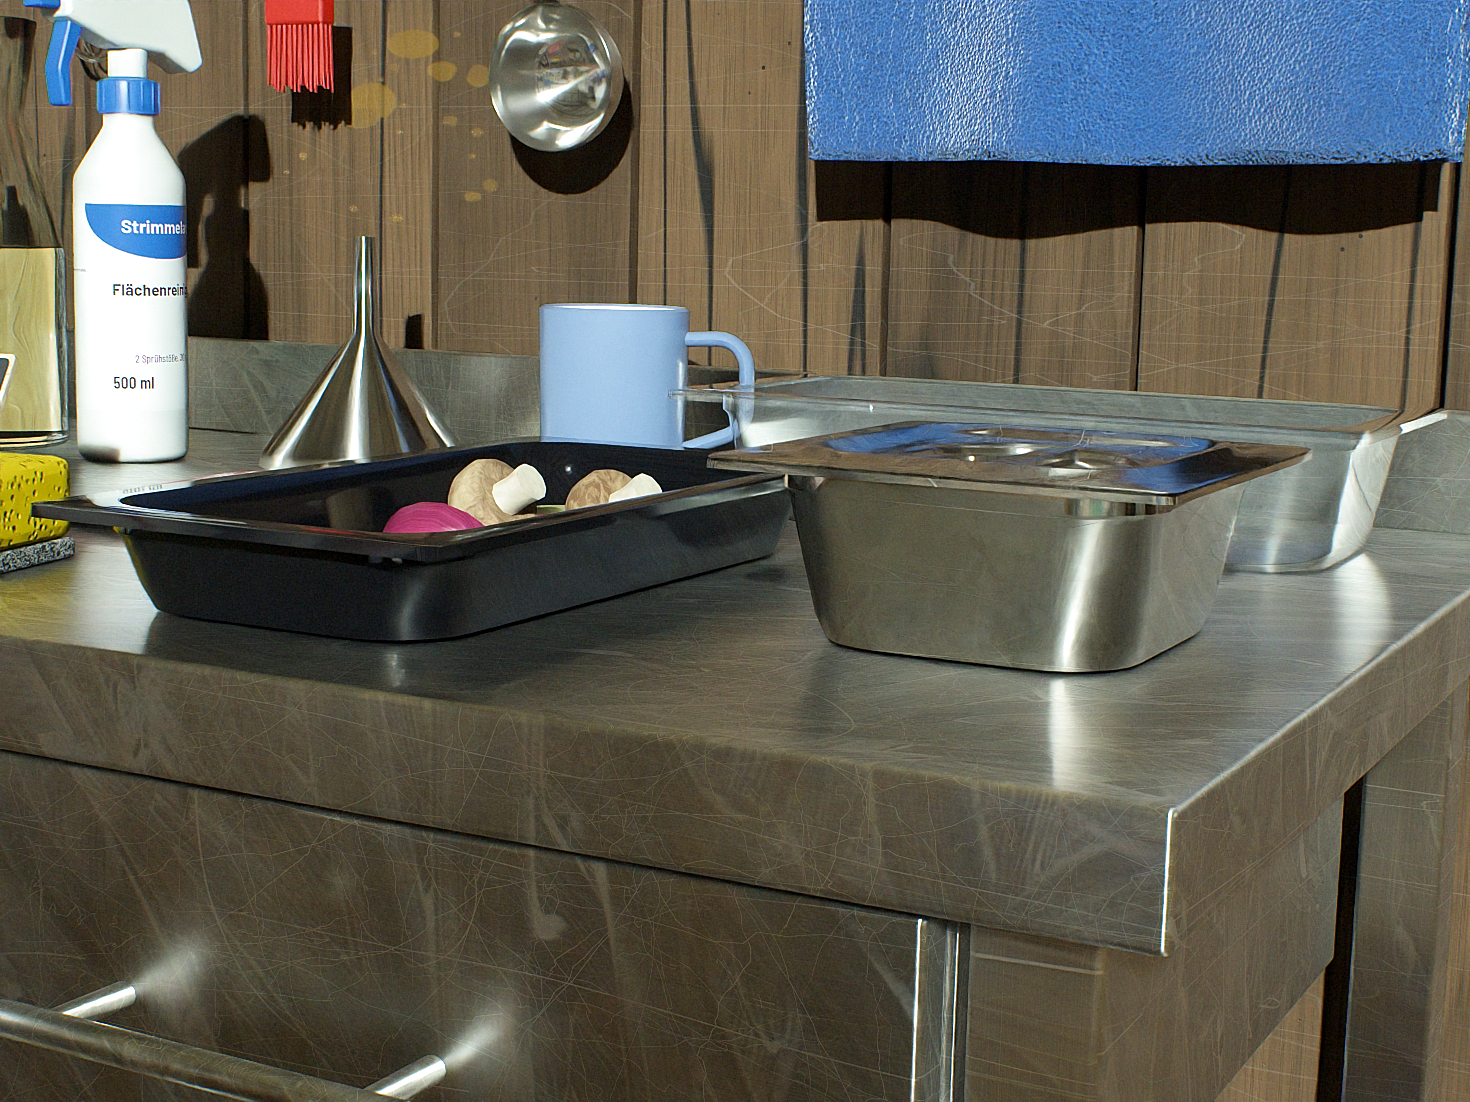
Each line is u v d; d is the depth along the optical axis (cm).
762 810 61.1
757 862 61.4
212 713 70.1
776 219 127.9
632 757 62.9
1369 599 88.4
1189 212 116.3
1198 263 116.4
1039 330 121.2
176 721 70.9
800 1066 62.9
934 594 72.3
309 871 70.6
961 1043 63.2
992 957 61.1
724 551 90.8
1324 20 103.3
